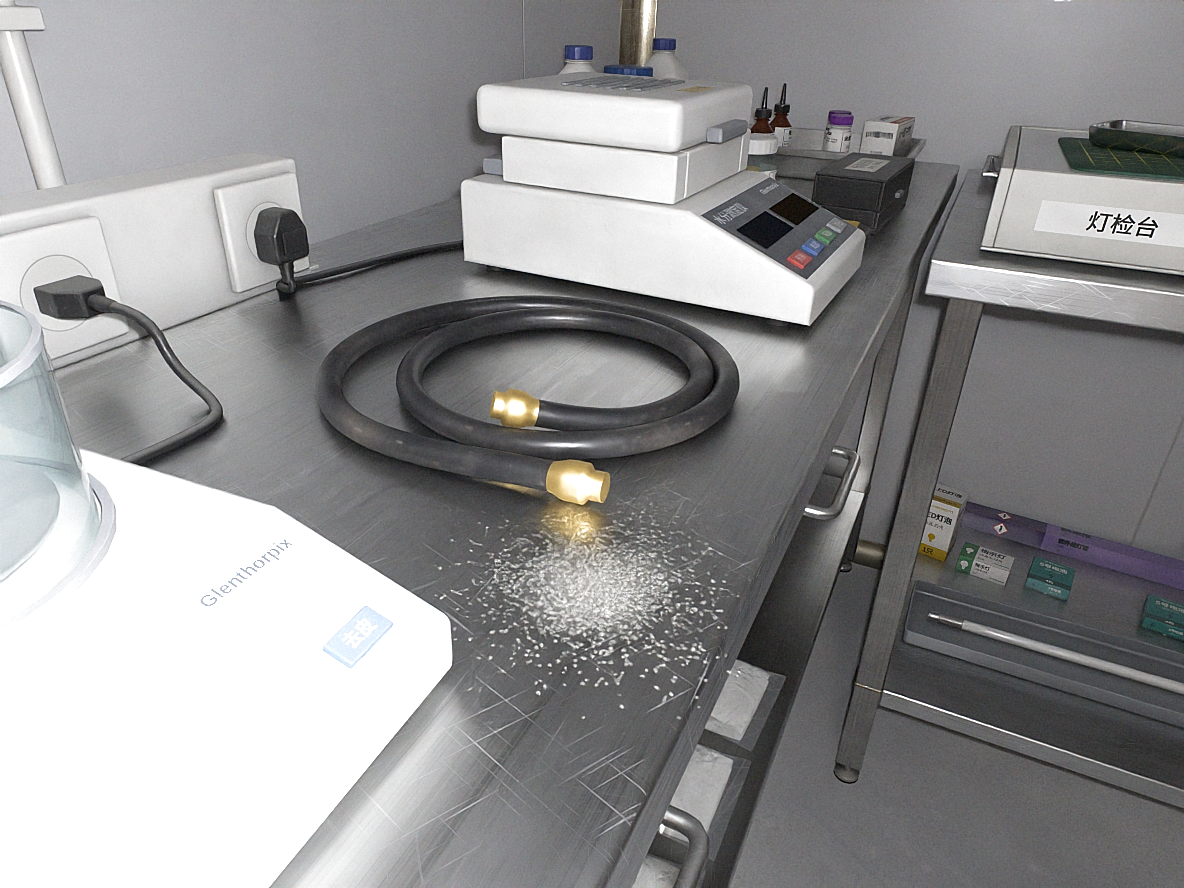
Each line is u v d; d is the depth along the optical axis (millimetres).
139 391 538
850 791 1252
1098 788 1272
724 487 453
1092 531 1553
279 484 443
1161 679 1174
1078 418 1478
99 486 323
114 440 481
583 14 1354
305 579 299
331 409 492
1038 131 1083
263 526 312
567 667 329
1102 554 1427
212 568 290
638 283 707
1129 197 795
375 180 990
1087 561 1445
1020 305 849
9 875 203
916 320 1527
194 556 292
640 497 441
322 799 254
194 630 268
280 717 253
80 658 250
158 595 275
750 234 672
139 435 487
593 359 606
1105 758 1072
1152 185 783
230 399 532
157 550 294
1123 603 1351
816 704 1404
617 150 674
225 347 607
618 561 391
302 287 731
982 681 1186
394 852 257
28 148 620
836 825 1201
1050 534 1458
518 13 1183
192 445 478
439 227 927
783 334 661
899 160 1029
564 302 672
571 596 367
